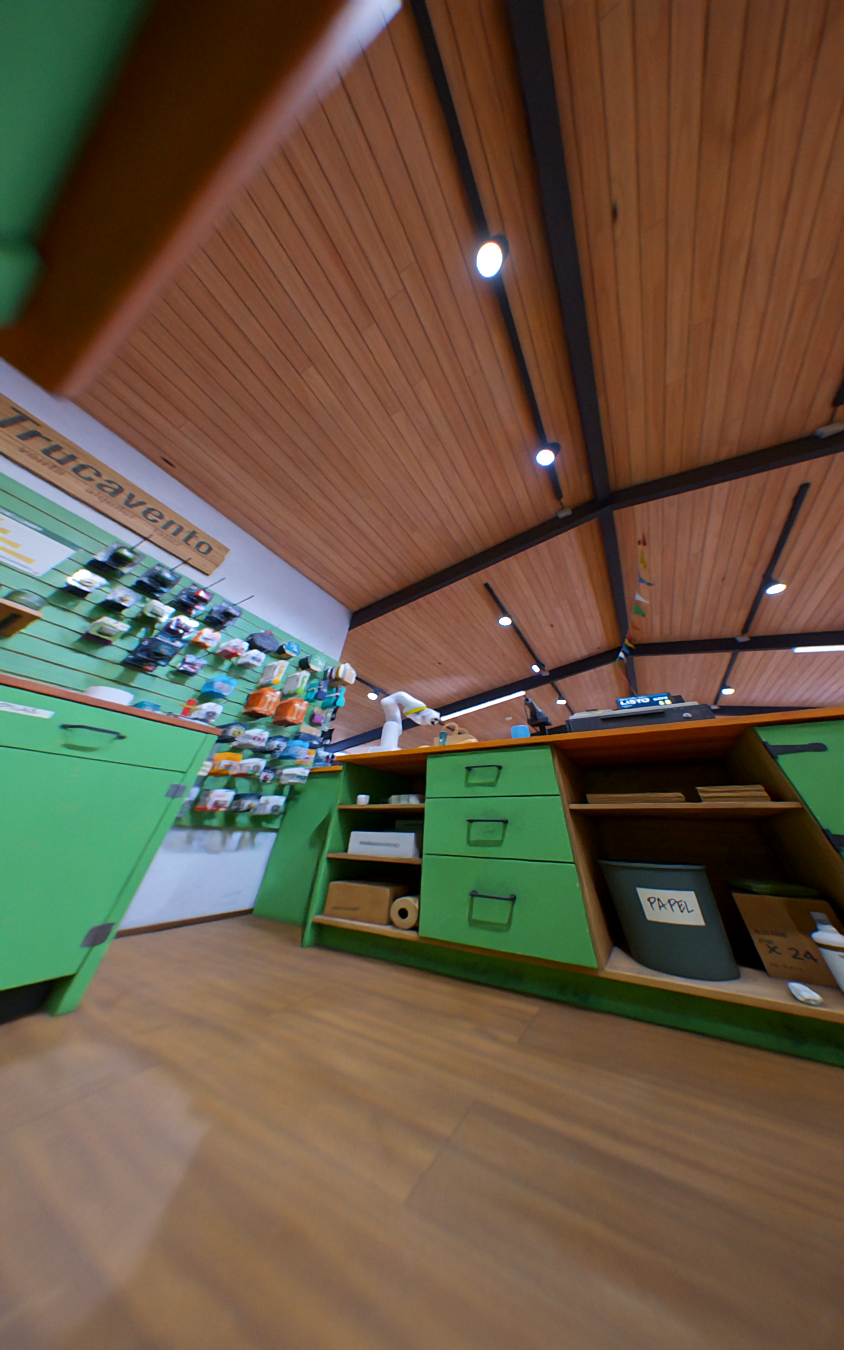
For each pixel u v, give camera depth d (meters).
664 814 1.107
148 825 0.890
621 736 1.048
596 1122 0.459
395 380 1.675
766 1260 0.312
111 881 0.798
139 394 1.586
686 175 1.183
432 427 1.874
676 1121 0.465
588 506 2.360
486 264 1.305
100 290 0.161
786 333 1.489
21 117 0.107
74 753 0.814
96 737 0.857
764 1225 0.341
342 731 5.216
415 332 1.539
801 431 1.812
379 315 1.477
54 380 0.194
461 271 1.402
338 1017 0.698
